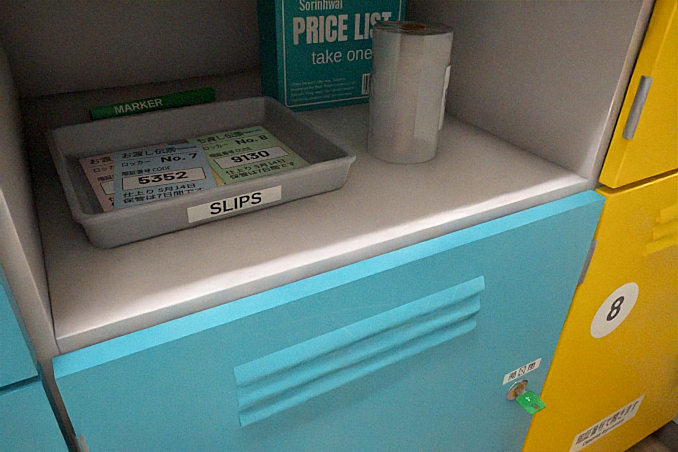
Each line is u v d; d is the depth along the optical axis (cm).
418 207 40.0
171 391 30.5
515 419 57.2
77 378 26.9
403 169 45.7
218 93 62.4
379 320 36.6
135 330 29.4
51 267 32.4
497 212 40.8
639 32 38.8
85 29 59.3
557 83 45.3
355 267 34.9
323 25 53.7
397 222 38.0
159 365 29.1
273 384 34.2
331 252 34.5
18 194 28.8
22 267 24.6
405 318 37.7
